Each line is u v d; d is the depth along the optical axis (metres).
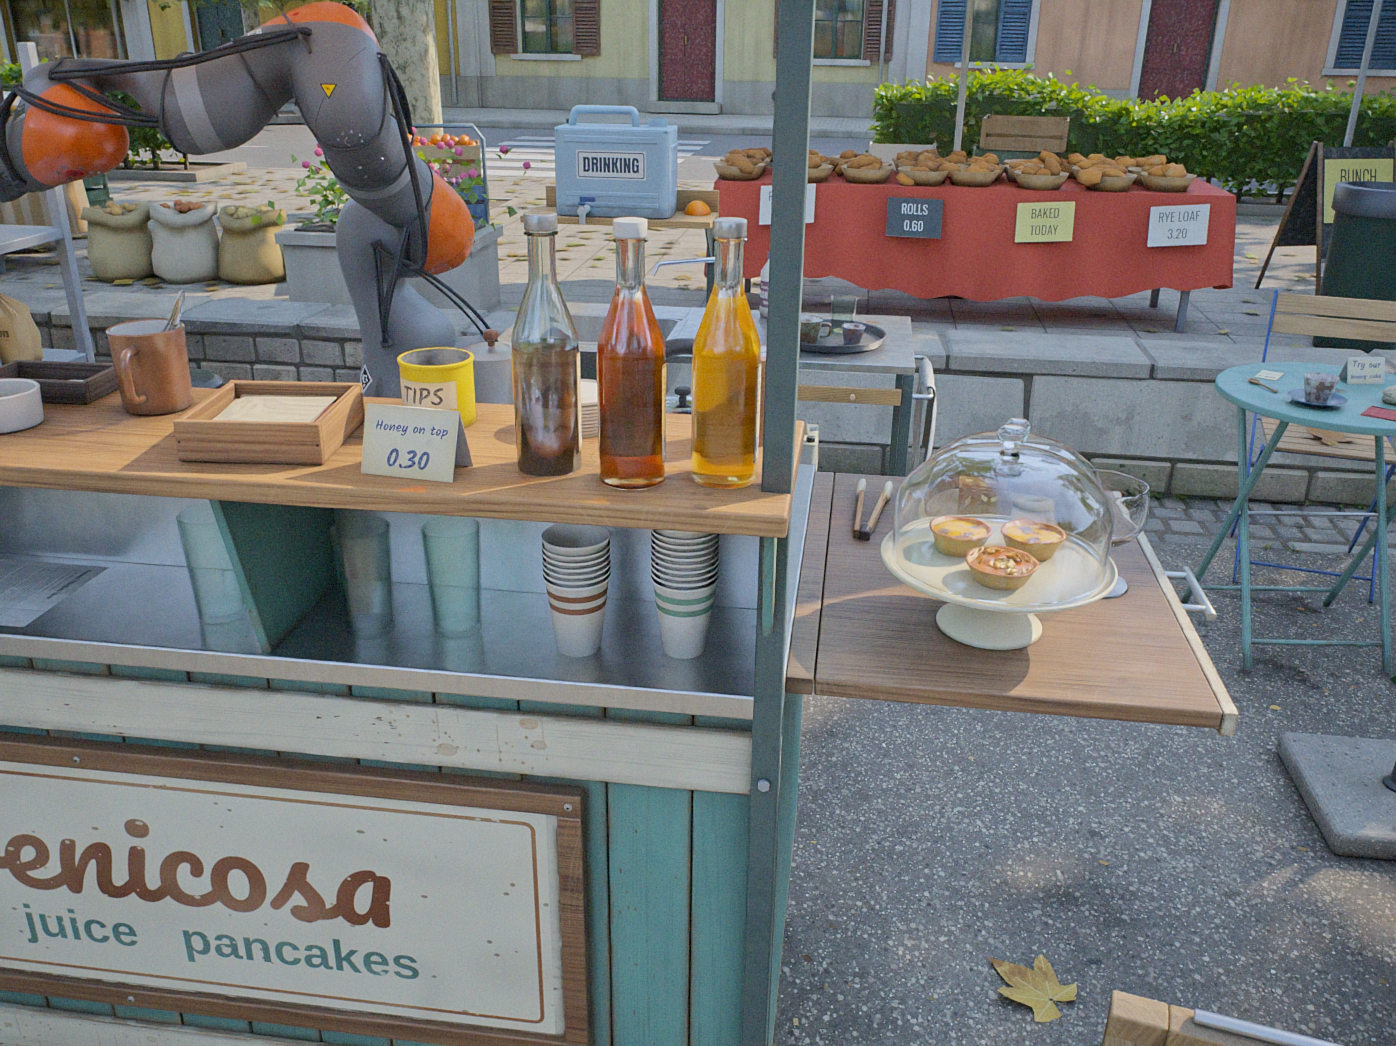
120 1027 1.635
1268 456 3.025
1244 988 2.133
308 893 1.488
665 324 3.398
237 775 1.418
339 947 1.516
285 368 4.676
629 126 3.266
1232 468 4.305
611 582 1.474
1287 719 2.966
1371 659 3.254
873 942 2.229
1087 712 1.277
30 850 1.526
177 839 1.484
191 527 1.528
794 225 1.061
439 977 1.512
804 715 2.956
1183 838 2.526
